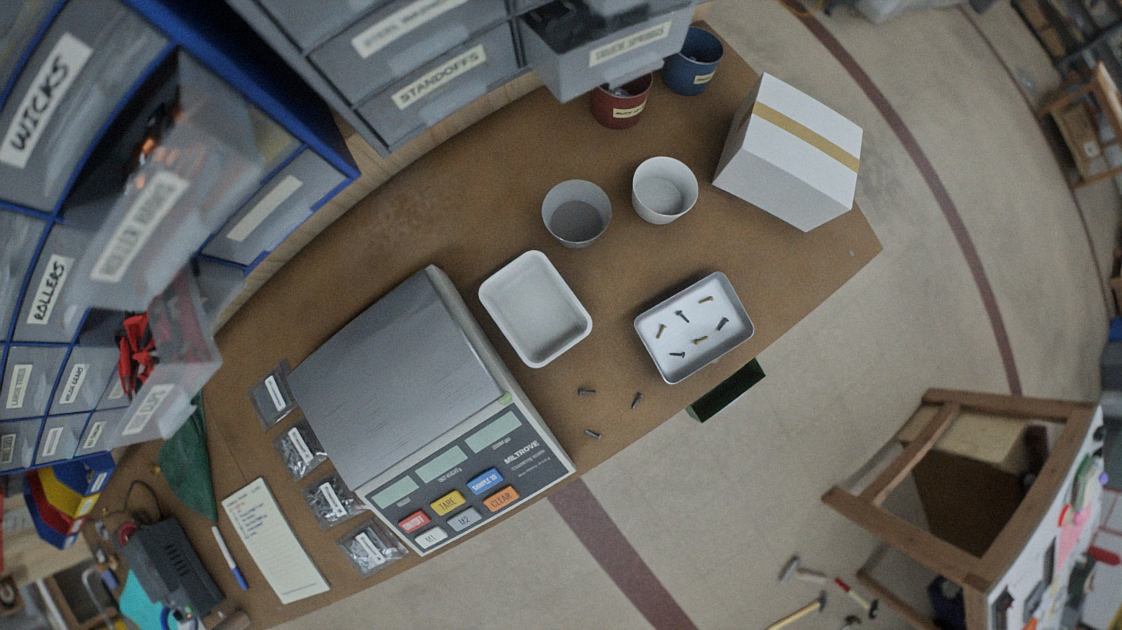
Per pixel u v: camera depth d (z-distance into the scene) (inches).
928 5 58.78
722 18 57.37
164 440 18.93
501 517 18.92
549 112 19.71
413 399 15.89
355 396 15.88
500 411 16.64
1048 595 18.08
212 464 18.91
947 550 27.48
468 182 19.55
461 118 18.75
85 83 2.40
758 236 19.47
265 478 18.91
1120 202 57.87
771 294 19.35
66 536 9.49
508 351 19.23
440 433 15.84
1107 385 51.97
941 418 46.19
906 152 56.54
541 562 53.84
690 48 18.46
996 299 55.51
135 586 17.73
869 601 53.22
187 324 7.08
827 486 54.25
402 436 15.82
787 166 15.21
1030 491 22.72
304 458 18.29
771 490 54.26
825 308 55.31
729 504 54.20
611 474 54.39
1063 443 22.00
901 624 52.81
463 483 17.08
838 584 52.07
